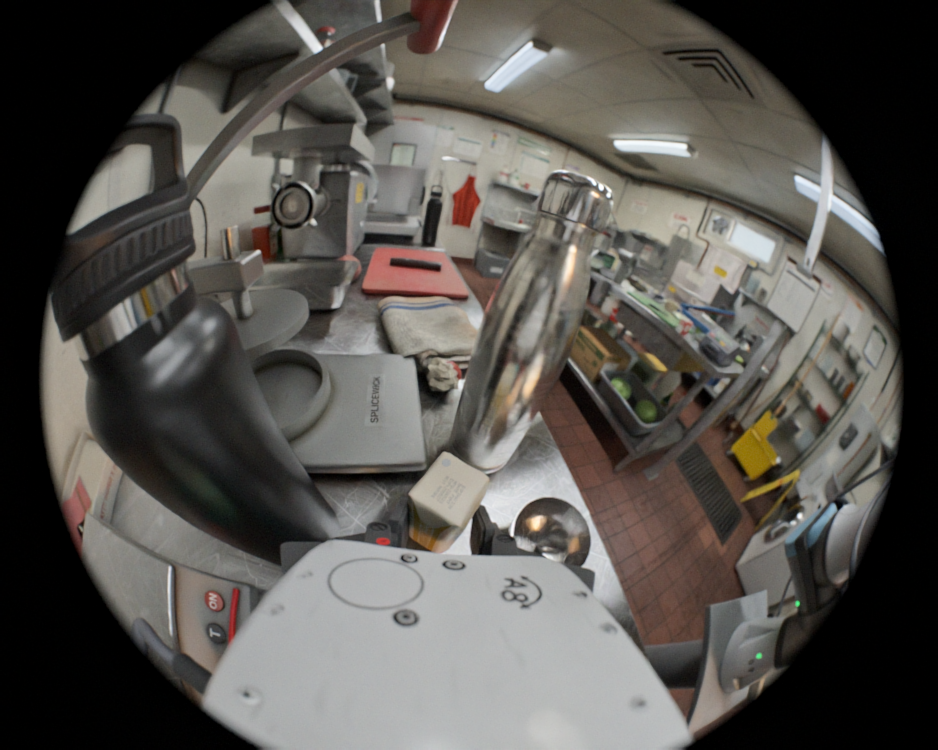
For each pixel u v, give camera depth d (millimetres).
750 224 1507
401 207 1049
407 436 236
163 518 97
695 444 1707
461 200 3285
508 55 890
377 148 1946
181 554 87
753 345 746
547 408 1702
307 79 56
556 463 282
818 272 737
